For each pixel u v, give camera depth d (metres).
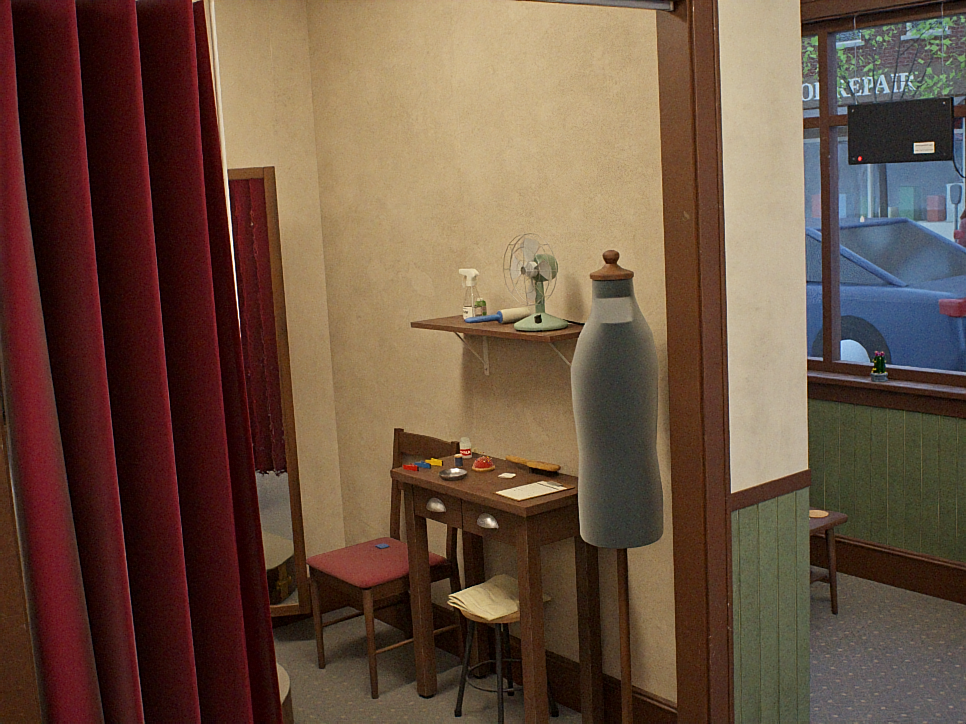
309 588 5.126
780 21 3.077
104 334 2.156
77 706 2.050
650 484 3.253
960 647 4.419
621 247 3.636
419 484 4.031
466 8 4.066
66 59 1.913
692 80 2.885
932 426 4.867
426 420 4.602
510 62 3.924
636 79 3.490
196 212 2.075
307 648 4.794
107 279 2.121
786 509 3.263
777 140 3.109
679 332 3.022
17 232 1.885
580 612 3.880
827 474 5.321
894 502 5.061
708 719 3.139
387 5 4.431
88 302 1.973
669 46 2.916
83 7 2.045
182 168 2.085
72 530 2.057
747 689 3.228
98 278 2.141
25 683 1.986
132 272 2.057
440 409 4.518
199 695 2.321
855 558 5.246
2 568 1.946
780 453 3.230
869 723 3.865
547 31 3.763
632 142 3.539
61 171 1.974
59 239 2.015
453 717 4.100
